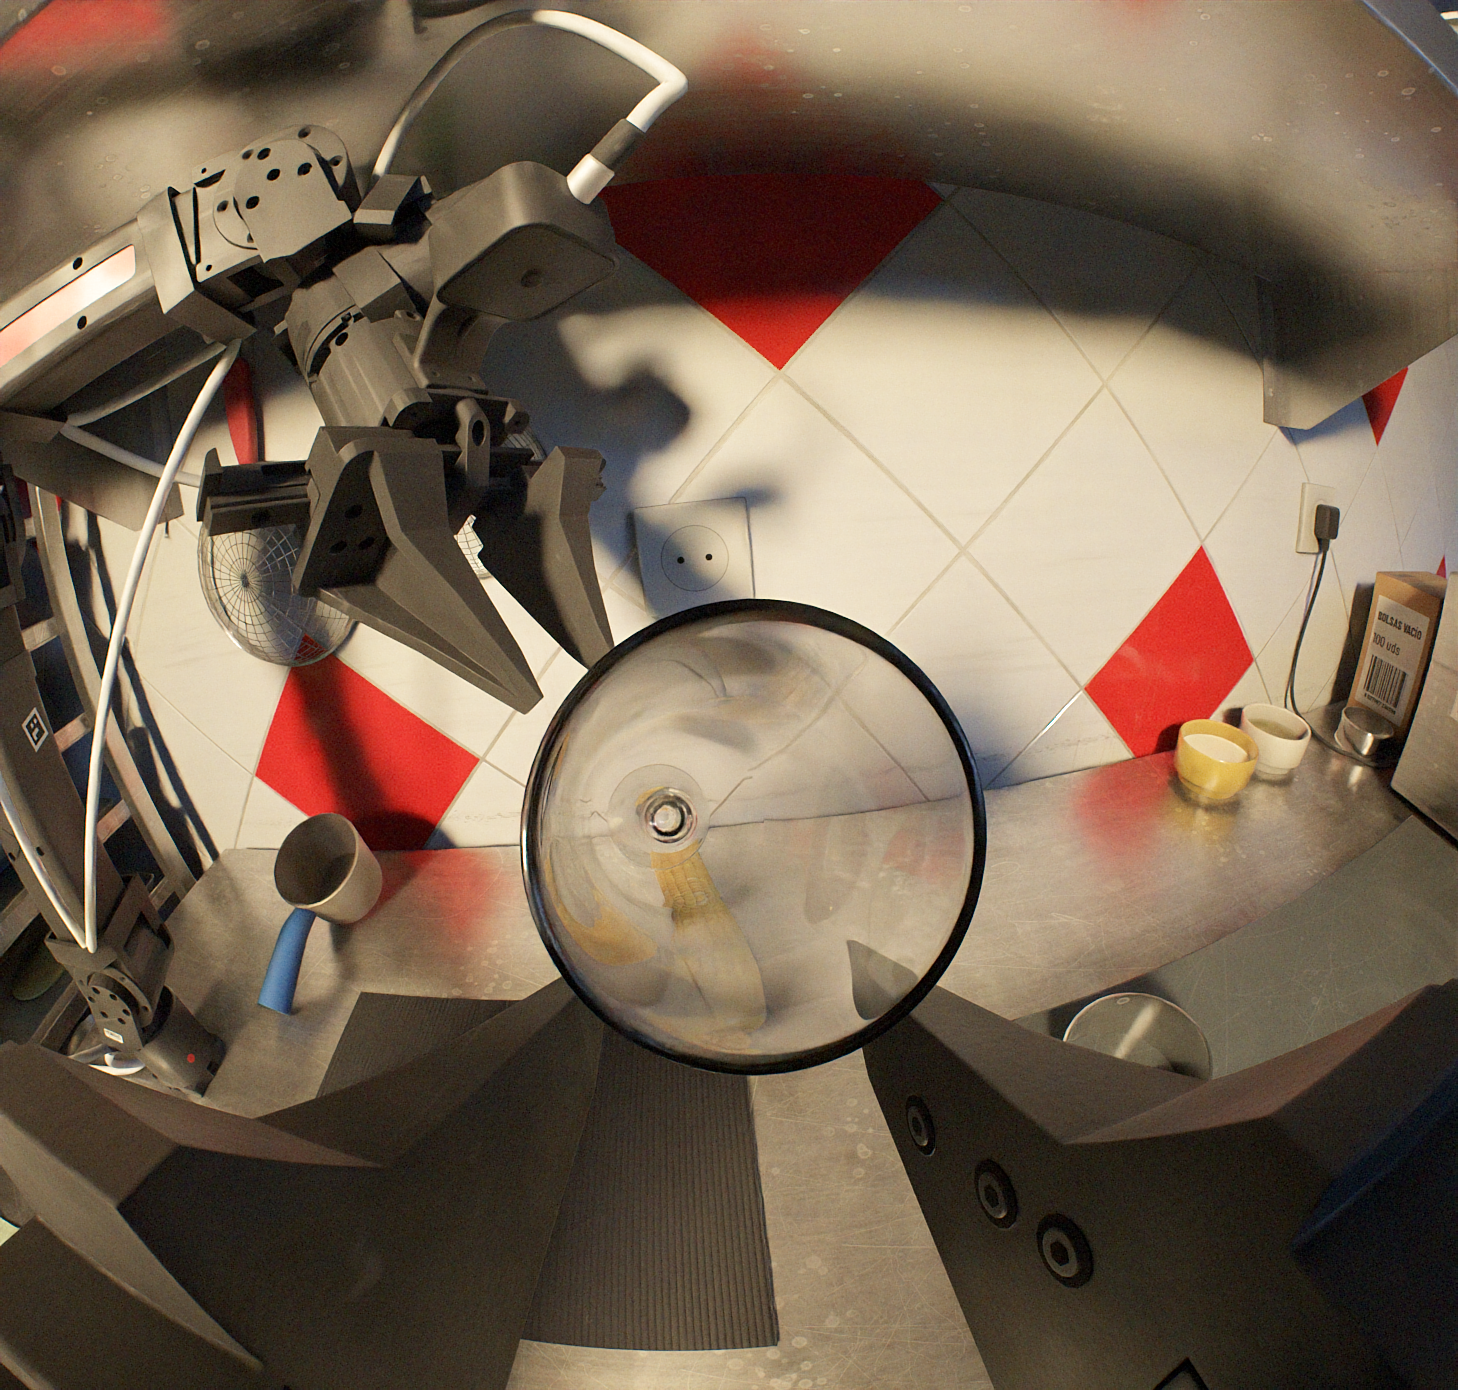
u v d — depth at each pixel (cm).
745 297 35.3
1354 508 43.6
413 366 15.3
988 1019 5.5
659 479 40.1
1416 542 46.0
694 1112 24.9
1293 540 45.0
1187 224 28.4
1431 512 44.1
